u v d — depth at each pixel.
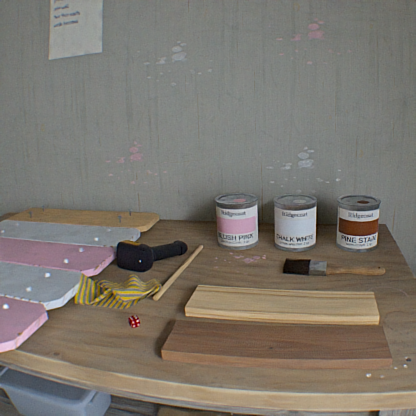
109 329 0.607
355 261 0.888
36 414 0.933
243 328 0.597
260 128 1.117
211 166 1.158
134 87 1.123
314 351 0.534
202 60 1.085
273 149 1.128
